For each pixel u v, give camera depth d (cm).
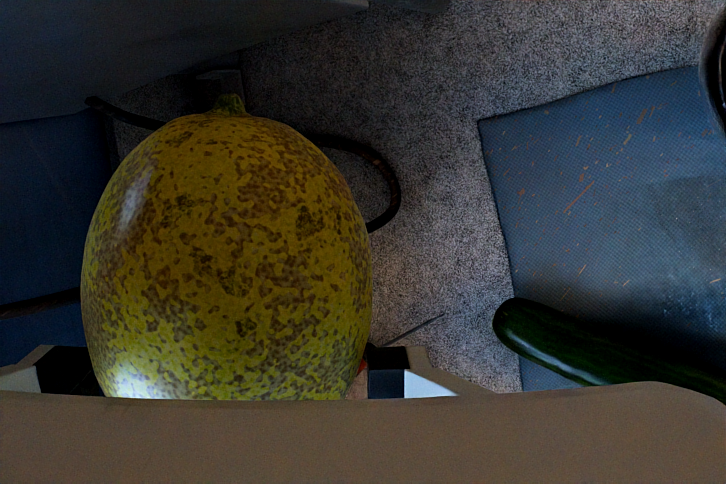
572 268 37.4
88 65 24.0
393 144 41.6
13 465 7.3
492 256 40.0
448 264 41.7
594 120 34.6
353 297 13.2
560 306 38.3
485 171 38.8
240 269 11.5
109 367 12.2
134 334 11.6
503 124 37.4
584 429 9.0
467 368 42.9
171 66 29.4
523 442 8.7
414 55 39.3
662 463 7.9
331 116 43.5
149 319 11.5
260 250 11.7
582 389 10.5
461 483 7.7
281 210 12.1
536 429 9.1
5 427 8.2
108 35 20.0
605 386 10.6
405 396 13.7
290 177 12.6
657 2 31.2
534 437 8.8
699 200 32.6
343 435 8.9
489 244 39.9
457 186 40.0
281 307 11.9
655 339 35.7
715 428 8.7
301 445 8.6
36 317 37.9
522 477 7.8
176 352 11.5
